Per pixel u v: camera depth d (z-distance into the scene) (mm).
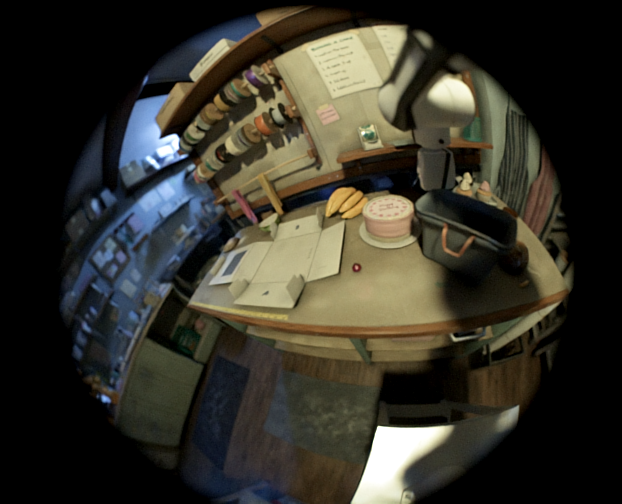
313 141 540
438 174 264
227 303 508
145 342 760
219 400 1003
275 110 378
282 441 656
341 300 349
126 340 818
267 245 664
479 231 215
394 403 655
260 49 186
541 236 287
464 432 103
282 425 754
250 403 943
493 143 225
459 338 236
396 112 139
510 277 173
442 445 110
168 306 1453
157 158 1111
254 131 459
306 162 625
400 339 523
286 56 241
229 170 703
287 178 704
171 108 285
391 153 504
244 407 922
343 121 452
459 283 245
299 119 462
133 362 577
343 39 156
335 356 911
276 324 371
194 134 442
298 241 591
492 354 497
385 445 175
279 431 721
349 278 383
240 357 1317
